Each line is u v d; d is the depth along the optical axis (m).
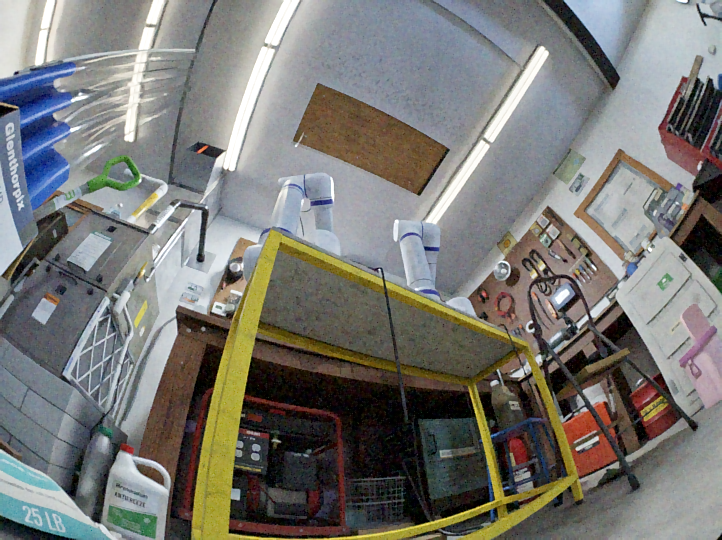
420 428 1.260
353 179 2.540
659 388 0.499
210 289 1.985
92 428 0.541
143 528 0.309
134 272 1.050
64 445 0.366
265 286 0.485
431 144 2.329
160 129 1.967
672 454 0.272
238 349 0.368
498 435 1.021
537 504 0.396
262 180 2.476
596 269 1.726
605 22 1.159
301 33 1.613
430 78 1.911
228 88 1.850
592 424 1.013
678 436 0.354
